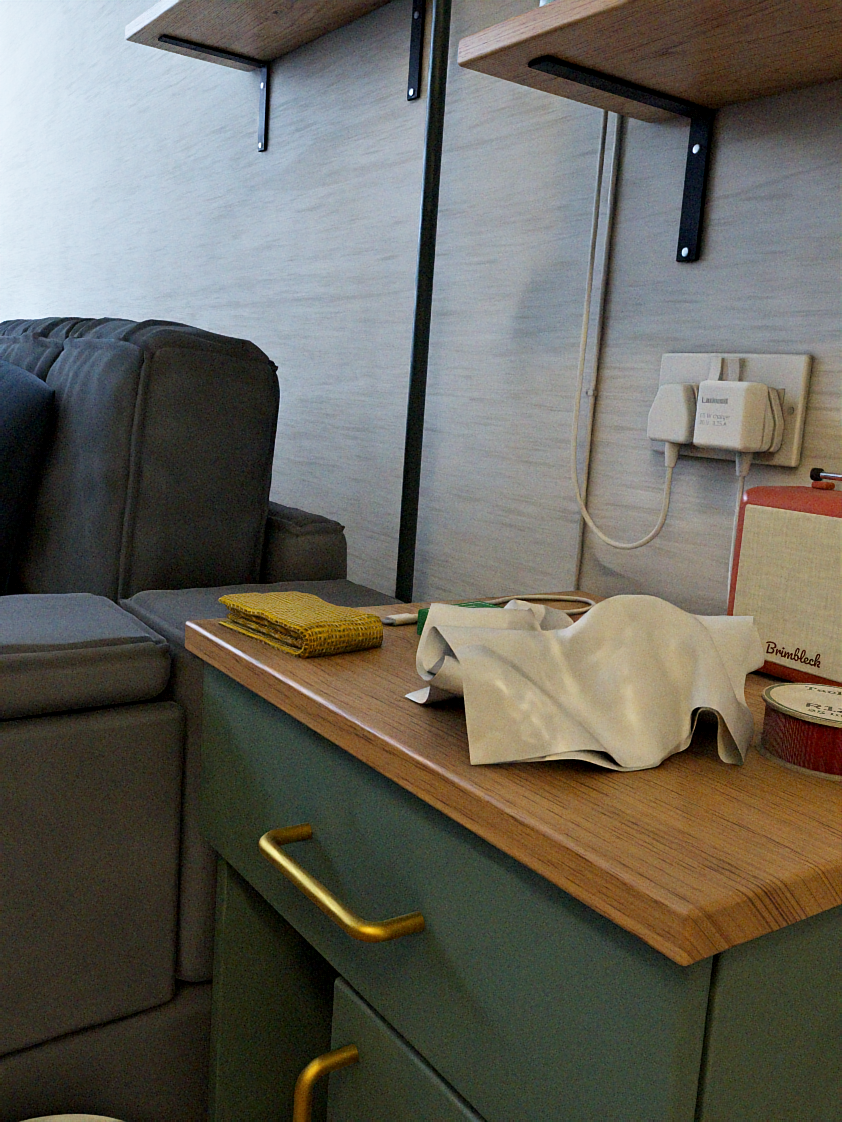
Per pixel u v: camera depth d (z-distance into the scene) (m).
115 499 0.956
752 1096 0.415
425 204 1.045
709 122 0.839
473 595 1.130
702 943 0.367
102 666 0.738
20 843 0.724
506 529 1.079
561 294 0.997
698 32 0.671
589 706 0.526
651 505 0.912
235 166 1.589
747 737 0.520
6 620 0.776
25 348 1.227
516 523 1.065
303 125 1.407
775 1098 0.425
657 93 0.800
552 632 0.554
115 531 0.956
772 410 0.783
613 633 0.518
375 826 0.555
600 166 0.881
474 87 1.097
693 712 0.522
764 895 0.385
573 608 0.875
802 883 0.399
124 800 0.764
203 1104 0.849
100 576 0.966
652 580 0.914
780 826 0.442
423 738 0.522
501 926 0.467
